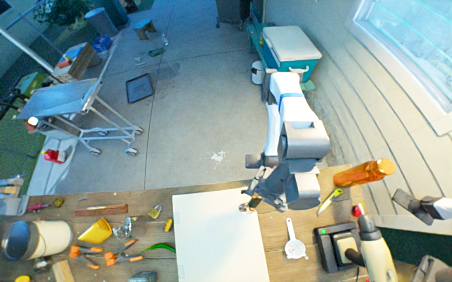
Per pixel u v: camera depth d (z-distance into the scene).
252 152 1.665
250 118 1.845
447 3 1.416
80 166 1.780
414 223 0.663
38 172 1.803
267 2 2.172
